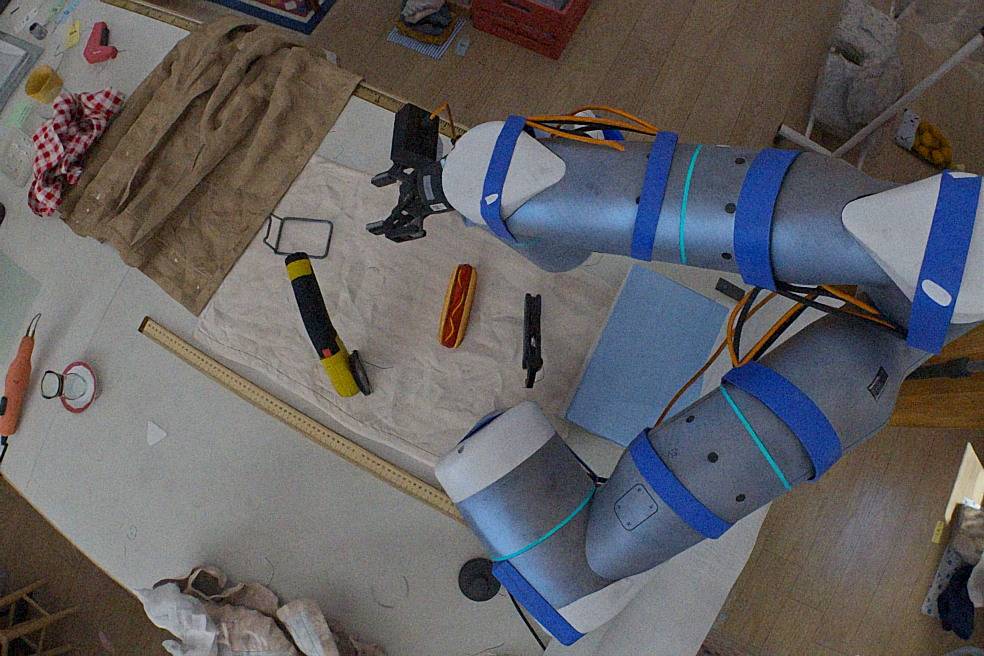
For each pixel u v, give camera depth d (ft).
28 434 2.726
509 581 1.345
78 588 5.270
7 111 3.163
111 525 2.633
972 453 5.455
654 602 1.824
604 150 1.342
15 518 5.412
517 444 1.365
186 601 2.096
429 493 2.641
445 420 2.733
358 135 3.033
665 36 6.487
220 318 2.840
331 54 3.630
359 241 2.911
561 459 1.411
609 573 1.287
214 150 2.827
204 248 2.892
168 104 3.090
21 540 5.361
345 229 2.925
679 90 6.331
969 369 2.474
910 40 6.566
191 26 3.218
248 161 2.925
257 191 2.968
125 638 5.171
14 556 5.318
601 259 2.882
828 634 5.127
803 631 5.147
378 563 2.607
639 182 1.253
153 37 3.221
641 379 2.576
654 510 1.226
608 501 1.338
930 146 6.054
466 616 2.555
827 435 1.077
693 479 1.194
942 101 6.367
